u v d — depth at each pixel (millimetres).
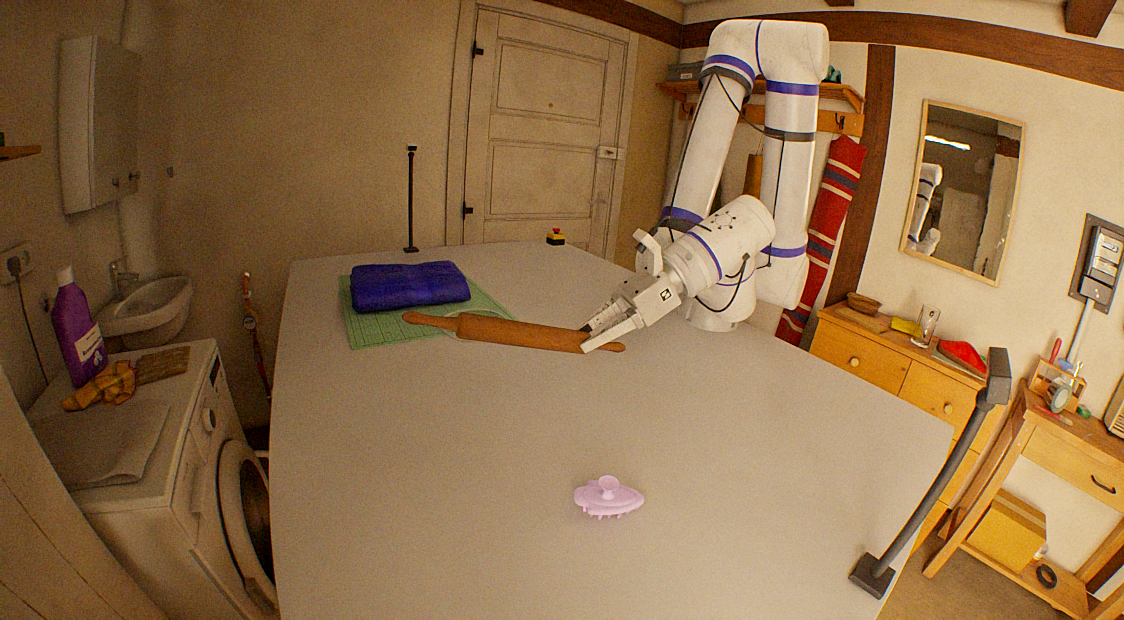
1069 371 774
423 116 1650
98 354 528
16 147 242
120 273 874
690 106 2314
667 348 1036
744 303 743
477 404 734
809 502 542
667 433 705
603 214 2427
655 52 2208
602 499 516
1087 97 564
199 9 876
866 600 357
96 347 522
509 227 2107
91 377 489
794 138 807
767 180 912
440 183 1814
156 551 355
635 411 764
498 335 578
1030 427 775
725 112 785
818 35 648
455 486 538
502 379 826
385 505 481
